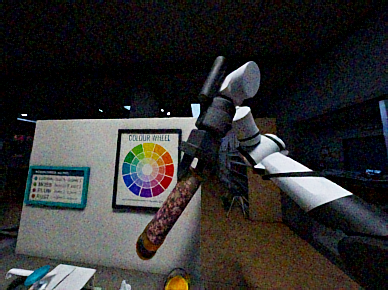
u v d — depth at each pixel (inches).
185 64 52.69
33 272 8.95
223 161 146.57
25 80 66.82
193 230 14.41
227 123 7.41
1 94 89.96
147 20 37.75
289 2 32.74
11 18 37.90
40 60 55.35
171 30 40.71
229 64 55.83
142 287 12.79
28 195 17.13
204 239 53.51
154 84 73.29
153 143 15.95
